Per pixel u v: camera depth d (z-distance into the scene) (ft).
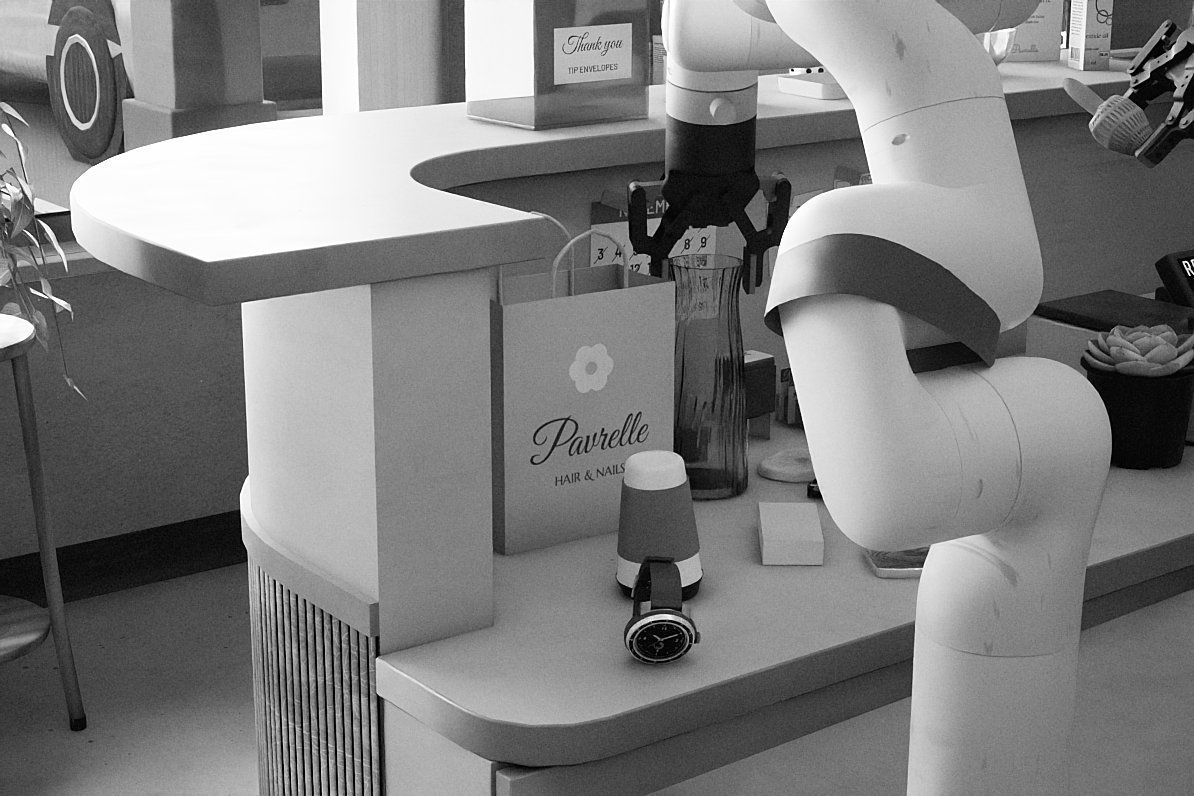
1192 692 4.888
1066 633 3.825
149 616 11.686
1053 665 3.825
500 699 4.518
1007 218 3.755
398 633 4.775
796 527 5.424
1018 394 3.701
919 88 3.775
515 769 4.441
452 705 4.501
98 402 11.788
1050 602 3.781
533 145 5.838
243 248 4.367
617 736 4.454
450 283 4.654
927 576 3.910
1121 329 6.266
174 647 11.247
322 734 5.033
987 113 3.790
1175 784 4.416
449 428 4.738
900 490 3.566
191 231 4.549
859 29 3.817
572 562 5.360
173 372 12.037
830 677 4.825
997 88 3.828
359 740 4.886
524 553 5.425
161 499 12.167
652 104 6.640
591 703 4.499
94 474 11.869
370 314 4.546
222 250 4.346
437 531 4.780
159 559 12.230
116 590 12.065
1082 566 3.820
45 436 11.634
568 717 4.427
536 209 6.055
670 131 5.569
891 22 3.792
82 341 11.648
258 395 5.106
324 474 4.839
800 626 4.935
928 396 3.607
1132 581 5.463
